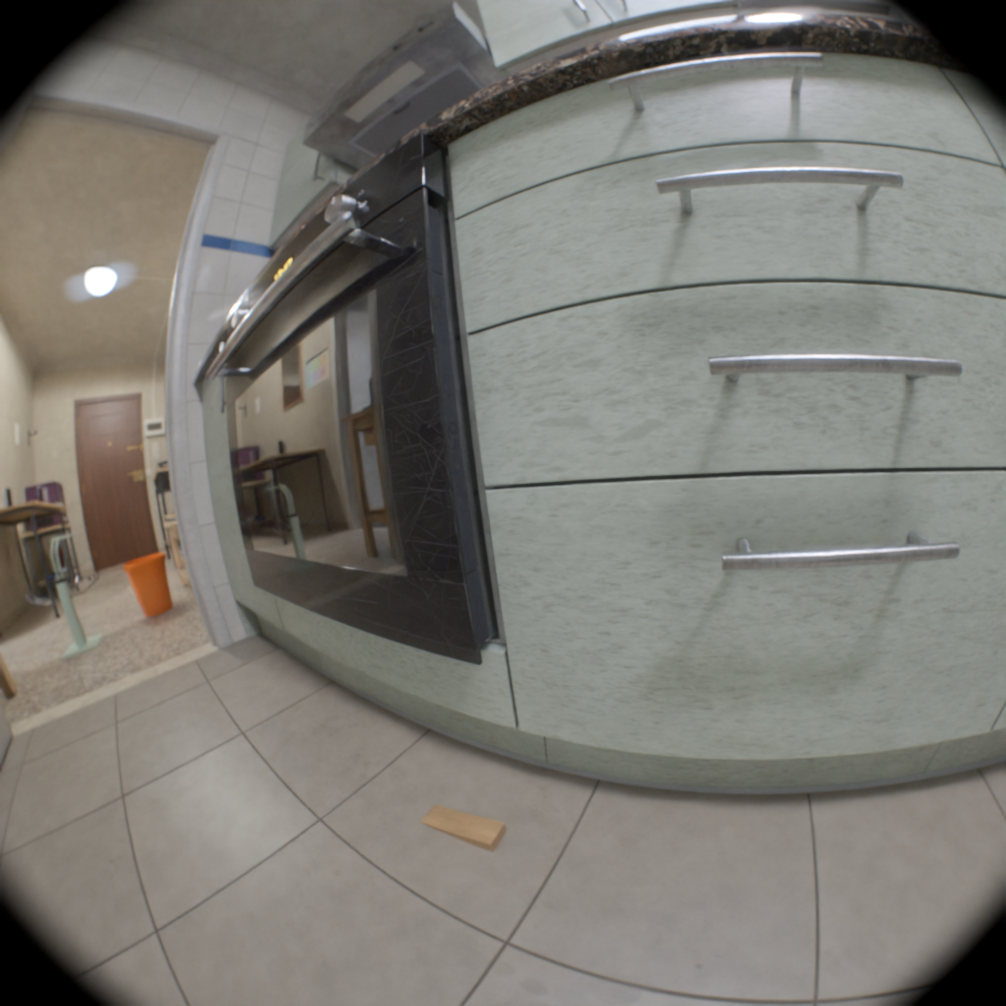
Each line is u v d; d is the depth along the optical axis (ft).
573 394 0.877
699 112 0.450
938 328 0.319
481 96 0.639
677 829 0.915
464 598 1.004
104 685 1.602
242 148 2.071
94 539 6.975
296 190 2.522
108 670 1.854
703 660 0.823
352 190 0.945
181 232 4.048
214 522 2.866
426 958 0.471
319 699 2.111
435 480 0.971
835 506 0.588
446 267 1.022
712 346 0.677
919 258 0.289
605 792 1.232
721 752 0.817
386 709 2.044
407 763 1.544
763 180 0.391
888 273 0.363
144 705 1.557
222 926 0.358
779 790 0.873
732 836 0.778
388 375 0.990
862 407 0.505
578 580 0.971
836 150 0.298
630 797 1.166
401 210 0.853
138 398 8.486
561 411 0.902
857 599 0.572
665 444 0.789
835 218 0.394
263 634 3.167
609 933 0.534
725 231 0.569
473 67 1.312
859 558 0.471
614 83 0.434
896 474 0.479
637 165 0.609
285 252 1.234
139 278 4.515
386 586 1.174
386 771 1.471
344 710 2.007
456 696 1.334
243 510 1.847
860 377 0.491
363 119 1.698
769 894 0.463
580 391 0.866
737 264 0.584
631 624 0.916
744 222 0.534
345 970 0.367
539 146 0.711
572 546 0.962
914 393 0.409
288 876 0.707
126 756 0.991
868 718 0.543
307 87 2.156
